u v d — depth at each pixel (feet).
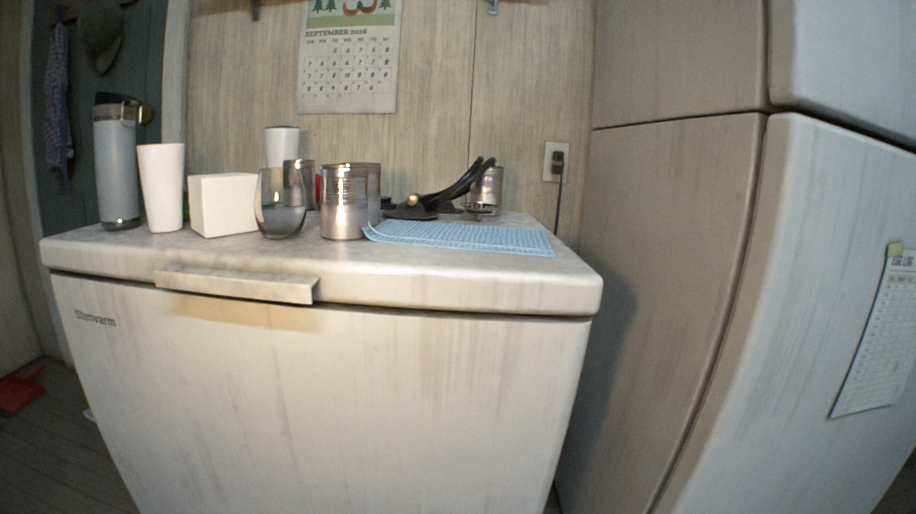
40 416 3.094
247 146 3.410
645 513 1.705
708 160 1.517
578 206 3.523
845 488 1.485
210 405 1.691
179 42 3.025
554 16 3.069
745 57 1.190
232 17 3.066
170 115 3.222
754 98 1.171
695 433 1.435
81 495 2.365
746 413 1.275
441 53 3.186
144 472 1.895
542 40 3.134
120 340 1.614
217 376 1.638
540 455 1.717
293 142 2.743
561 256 1.746
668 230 1.887
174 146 1.690
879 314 1.148
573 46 3.138
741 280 1.318
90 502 2.337
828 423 1.318
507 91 3.266
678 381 1.653
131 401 1.725
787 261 1.101
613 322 2.547
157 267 1.484
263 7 3.050
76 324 1.605
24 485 2.183
